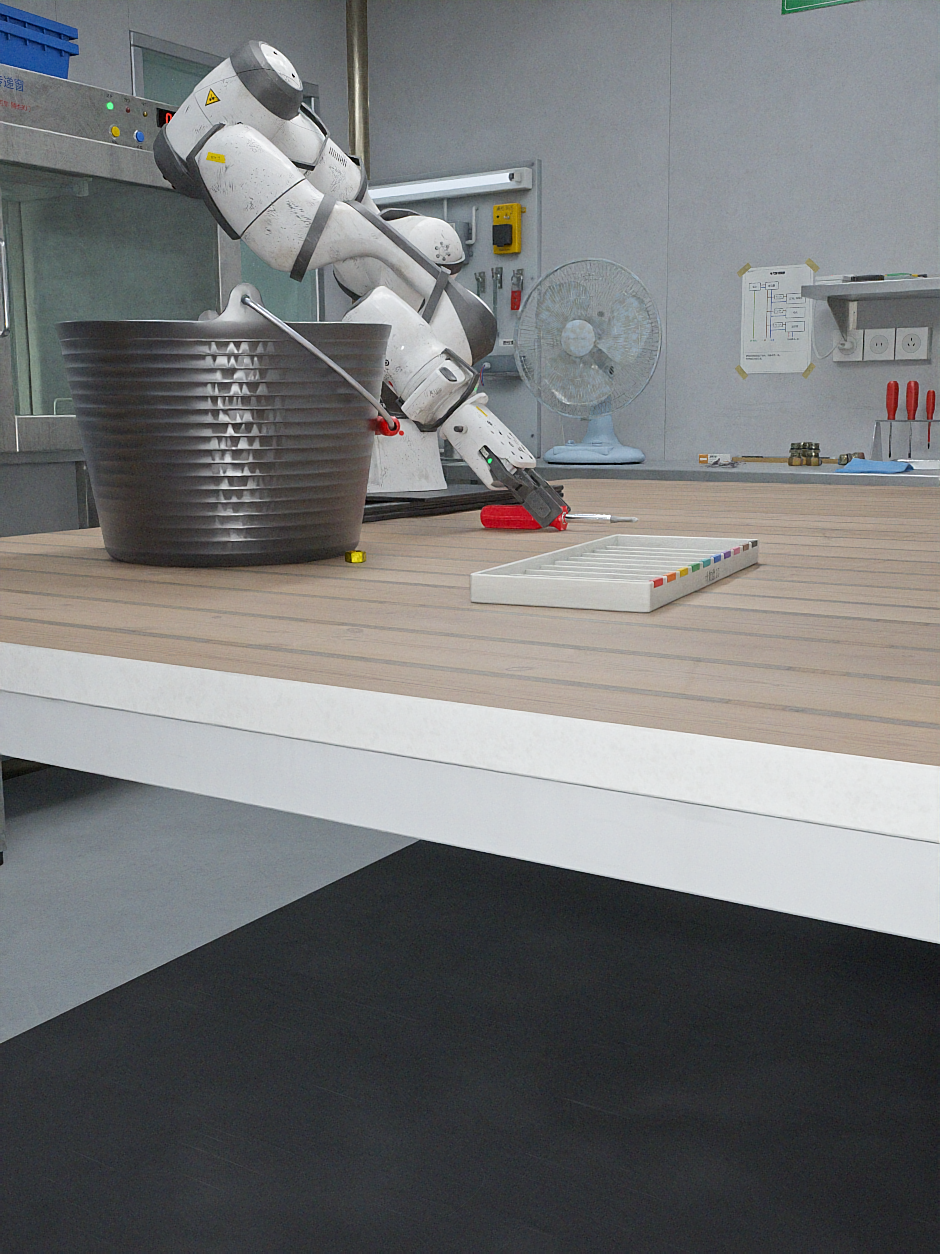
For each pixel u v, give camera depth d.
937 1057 1.488
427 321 1.671
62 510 3.626
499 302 4.251
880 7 3.503
